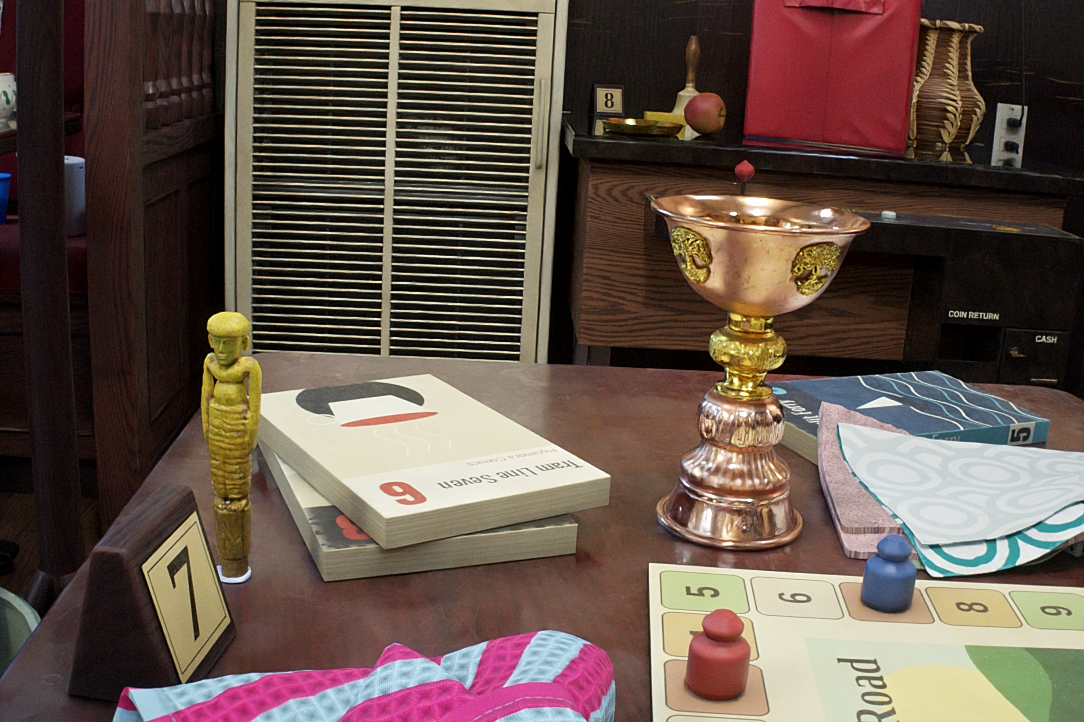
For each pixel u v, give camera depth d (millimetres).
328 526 503
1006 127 2373
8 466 1928
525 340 2121
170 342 2010
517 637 370
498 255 2203
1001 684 421
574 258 2067
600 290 1888
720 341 540
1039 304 1780
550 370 808
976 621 470
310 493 536
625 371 817
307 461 546
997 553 532
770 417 542
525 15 2084
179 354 2064
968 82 2111
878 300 1912
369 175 2152
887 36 1828
